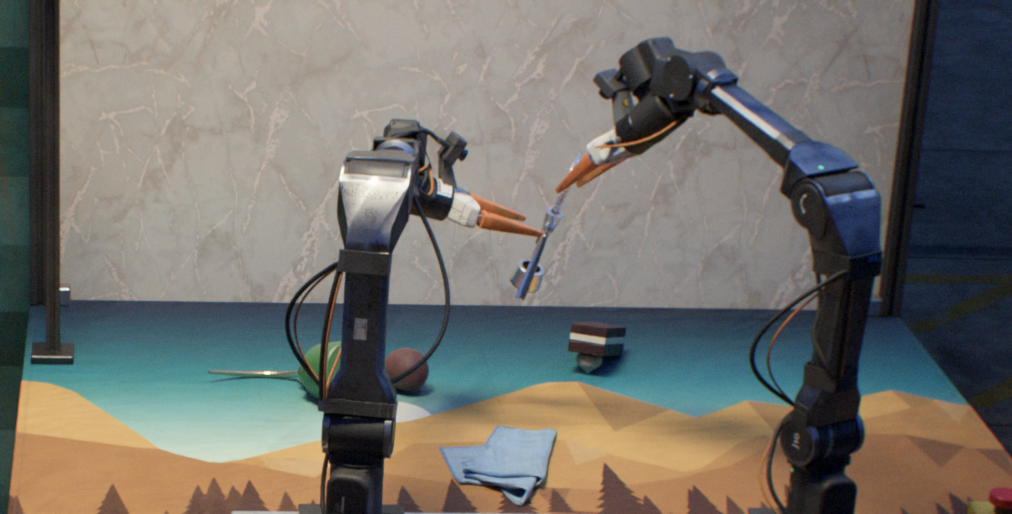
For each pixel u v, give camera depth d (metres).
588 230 4.036
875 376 3.843
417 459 3.499
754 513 3.280
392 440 3.150
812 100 3.977
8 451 4.369
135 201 3.980
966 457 3.569
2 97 4.148
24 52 4.101
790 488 3.215
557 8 3.903
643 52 3.323
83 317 3.962
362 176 3.101
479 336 3.943
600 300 4.080
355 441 3.136
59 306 3.766
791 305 3.072
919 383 3.822
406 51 3.915
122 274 4.022
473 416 3.647
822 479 3.173
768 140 3.153
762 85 3.964
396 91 3.937
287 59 3.910
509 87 3.944
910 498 3.433
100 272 4.019
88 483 3.390
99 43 3.886
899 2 3.928
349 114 3.947
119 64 3.899
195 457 3.480
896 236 4.035
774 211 4.041
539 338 3.944
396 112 3.949
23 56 4.105
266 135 3.952
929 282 6.771
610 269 4.062
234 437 3.548
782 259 4.071
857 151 4.012
